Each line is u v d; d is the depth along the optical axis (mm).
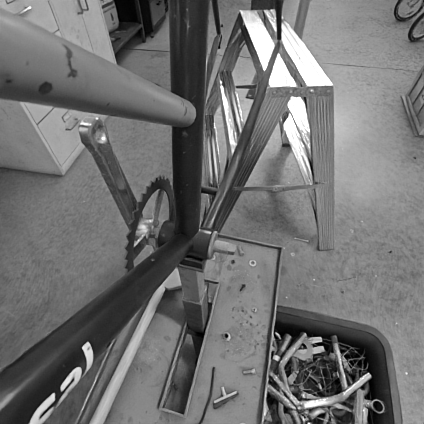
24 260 1402
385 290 1297
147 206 1628
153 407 559
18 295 1285
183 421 544
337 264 1384
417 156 1911
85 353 137
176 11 204
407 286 1309
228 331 653
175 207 324
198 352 898
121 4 3096
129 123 2168
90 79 102
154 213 369
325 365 897
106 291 186
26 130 1526
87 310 160
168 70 2753
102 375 595
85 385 1057
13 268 1374
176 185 302
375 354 890
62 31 1592
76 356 132
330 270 1364
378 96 2428
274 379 819
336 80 2615
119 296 182
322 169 1029
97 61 108
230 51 1398
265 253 786
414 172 1808
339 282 1324
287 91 799
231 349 628
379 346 877
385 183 1744
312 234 1500
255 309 683
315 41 3233
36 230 1521
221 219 1204
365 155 1917
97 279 1337
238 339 641
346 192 1695
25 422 102
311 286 1312
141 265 233
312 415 788
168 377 593
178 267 410
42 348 126
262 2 4240
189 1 199
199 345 804
